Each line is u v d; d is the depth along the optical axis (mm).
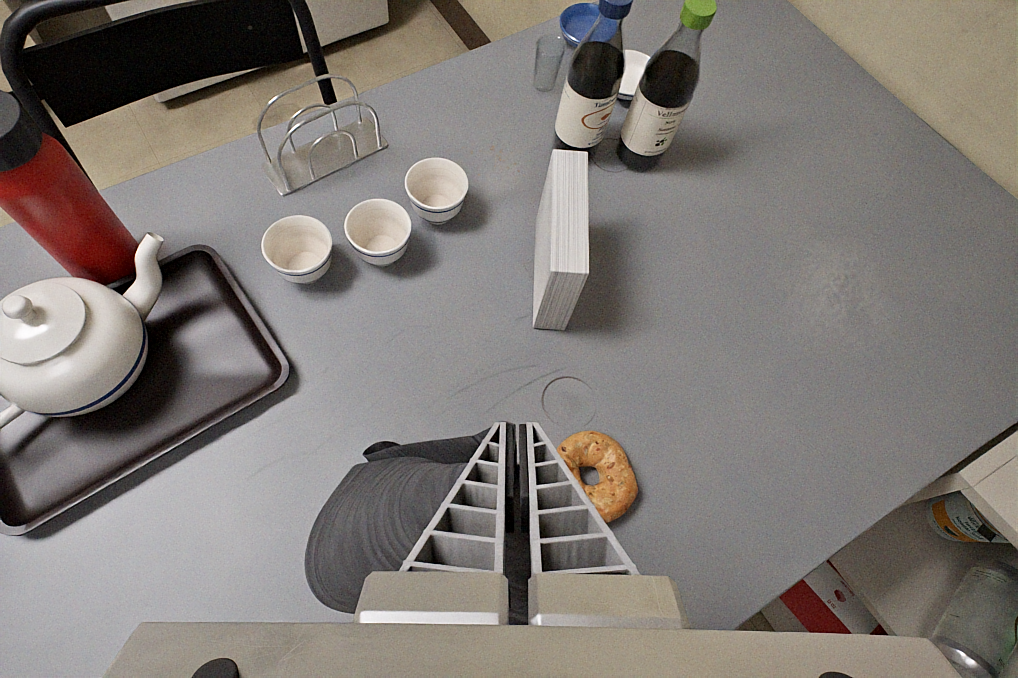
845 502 644
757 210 794
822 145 845
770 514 634
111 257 653
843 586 1221
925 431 682
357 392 661
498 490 140
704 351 706
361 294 710
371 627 94
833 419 681
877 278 761
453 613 104
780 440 668
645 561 608
